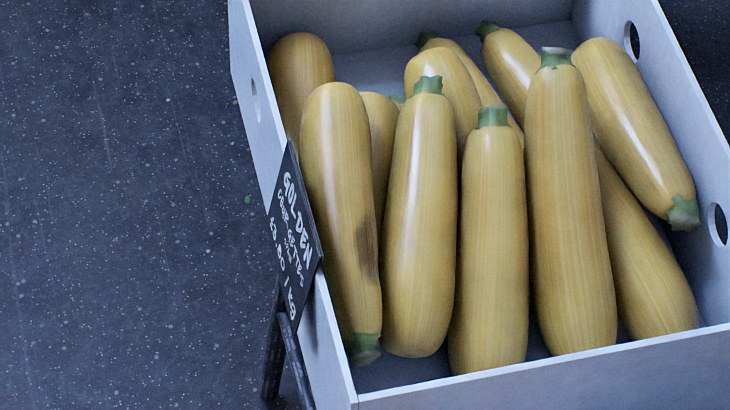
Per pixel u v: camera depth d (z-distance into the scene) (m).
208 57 1.896
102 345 1.638
